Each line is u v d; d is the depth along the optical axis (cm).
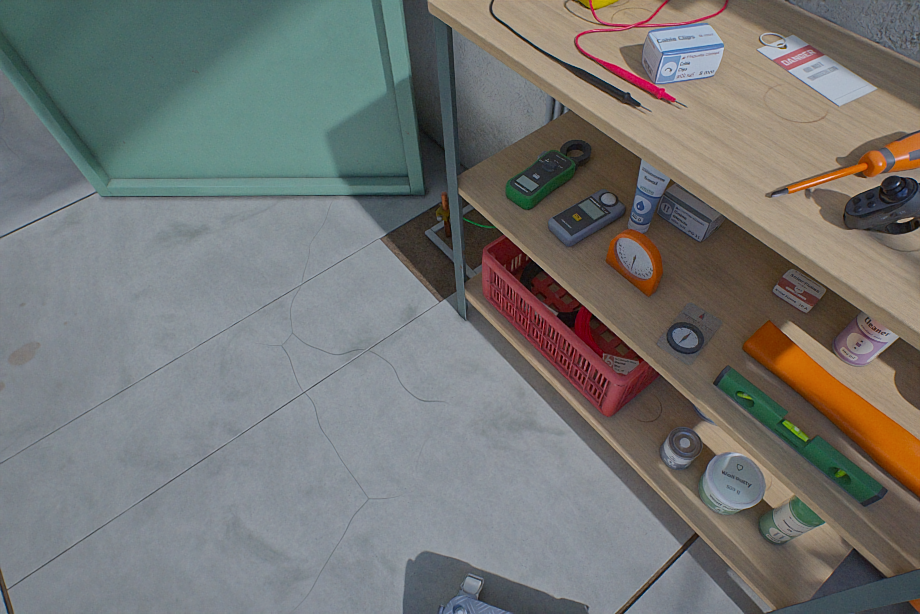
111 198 172.8
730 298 90.8
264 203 169.6
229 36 132.2
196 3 126.0
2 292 154.5
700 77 67.1
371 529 117.5
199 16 128.4
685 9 75.5
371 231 162.1
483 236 158.9
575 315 125.7
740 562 100.9
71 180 177.8
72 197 173.6
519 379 135.1
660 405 117.6
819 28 72.2
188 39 133.1
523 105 135.0
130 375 139.2
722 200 56.9
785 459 76.5
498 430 128.4
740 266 94.2
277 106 147.9
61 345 144.6
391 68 138.0
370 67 137.9
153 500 122.3
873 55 68.7
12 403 136.1
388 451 126.5
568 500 119.4
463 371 136.8
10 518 121.2
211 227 165.0
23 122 194.3
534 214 102.0
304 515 119.5
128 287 154.0
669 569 111.6
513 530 116.5
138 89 144.7
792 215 55.3
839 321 87.9
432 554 114.5
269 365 139.4
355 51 134.5
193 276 155.3
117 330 146.5
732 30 72.5
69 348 144.0
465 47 141.1
